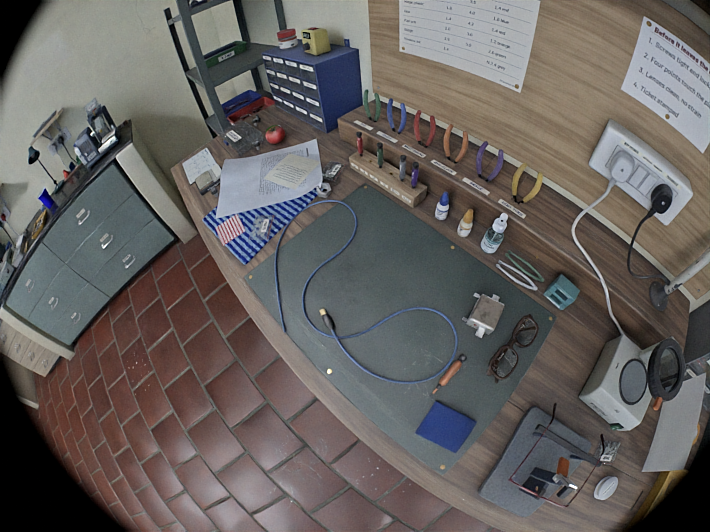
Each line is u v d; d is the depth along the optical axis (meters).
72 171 0.853
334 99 0.707
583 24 0.253
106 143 0.873
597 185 0.406
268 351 1.120
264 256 0.519
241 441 0.832
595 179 0.403
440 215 0.545
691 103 0.171
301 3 0.662
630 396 0.237
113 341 1.044
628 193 0.321
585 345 0.366
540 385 0.339
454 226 0.547
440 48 0.483
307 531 0.555
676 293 0.316
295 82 0.743
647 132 0.270
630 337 0.351
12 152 0.398
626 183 0.316
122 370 0.939
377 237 0.532
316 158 0.694
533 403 0.322
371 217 0.563
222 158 0.732
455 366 0.363
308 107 0.749
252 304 0.455
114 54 0.799
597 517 0.122
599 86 0.300
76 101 0.733
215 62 0.849
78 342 0.965
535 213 0.469
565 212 0.467
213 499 0.590
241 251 0.521
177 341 1.112
